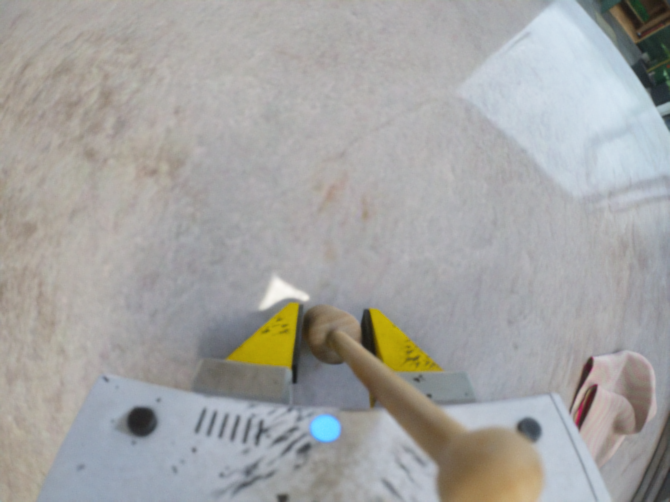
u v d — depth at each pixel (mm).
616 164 206
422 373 74
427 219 142
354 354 71
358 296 131
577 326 170
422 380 72
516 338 153
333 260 129
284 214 125
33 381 88
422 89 148
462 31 163
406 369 80
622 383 186
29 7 86
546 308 161
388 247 136
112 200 106
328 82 134
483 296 148
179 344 110
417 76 148
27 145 93
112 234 105
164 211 112
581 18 236
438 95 151
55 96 97
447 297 142
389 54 145
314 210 128
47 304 94
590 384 167
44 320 93
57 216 98
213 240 117
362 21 143
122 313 104
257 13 127
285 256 124
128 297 106
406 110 144
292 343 86
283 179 126
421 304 138
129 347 104
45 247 95
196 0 119
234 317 117
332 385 125
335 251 129
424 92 148
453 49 158
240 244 120
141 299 107
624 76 252
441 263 142
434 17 158
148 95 112
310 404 122
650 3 2056
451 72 155
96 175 104
